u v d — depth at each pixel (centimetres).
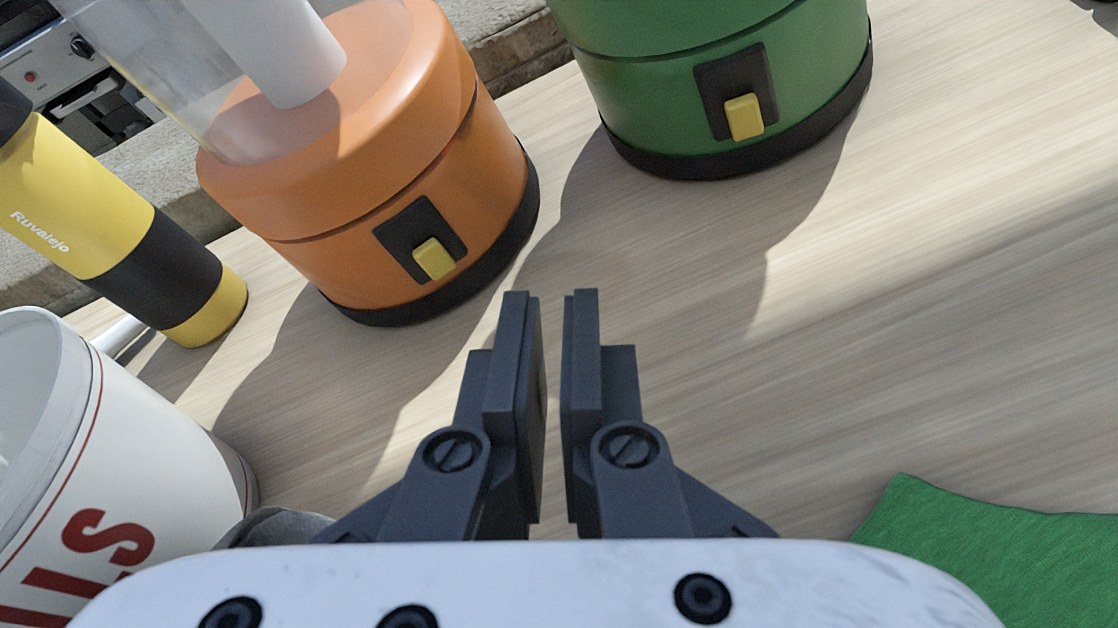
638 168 29.6
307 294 33.8
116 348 36.1
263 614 7.0
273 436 28.9
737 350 22.6
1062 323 19.1
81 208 28.3
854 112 26.6
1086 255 19.9
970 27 26.7
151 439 22.5
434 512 9.8
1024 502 17.0
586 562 7.2
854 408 20.0
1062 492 16.8
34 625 19.6
